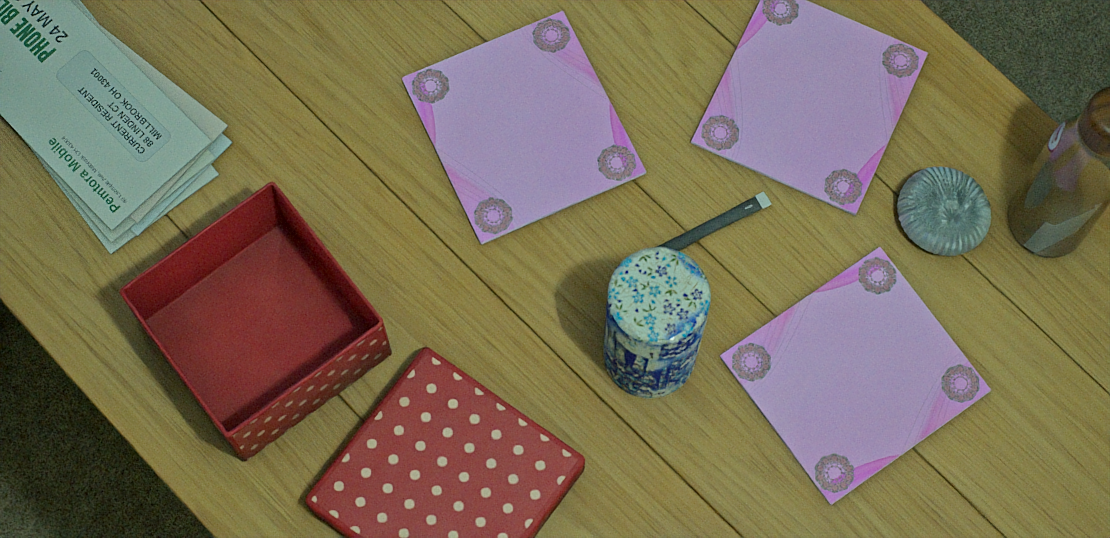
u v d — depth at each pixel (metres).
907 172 1.535
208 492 1.456
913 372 1.477
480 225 1.517
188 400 1.479
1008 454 1.461
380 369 1.486
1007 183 1.531
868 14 1.579
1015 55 2.387
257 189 1.533
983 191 1.505
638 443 1.466
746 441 1.466
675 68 1.564
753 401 1.474
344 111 1.554
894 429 1.463
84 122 1.540
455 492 1.427
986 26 2.400
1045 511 1.447
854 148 1.535
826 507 1.450
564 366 1.486
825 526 1.445
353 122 1.551
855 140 1.538
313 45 1.573
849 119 1.543
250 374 1.481
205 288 1.503
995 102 1.553
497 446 1.437
